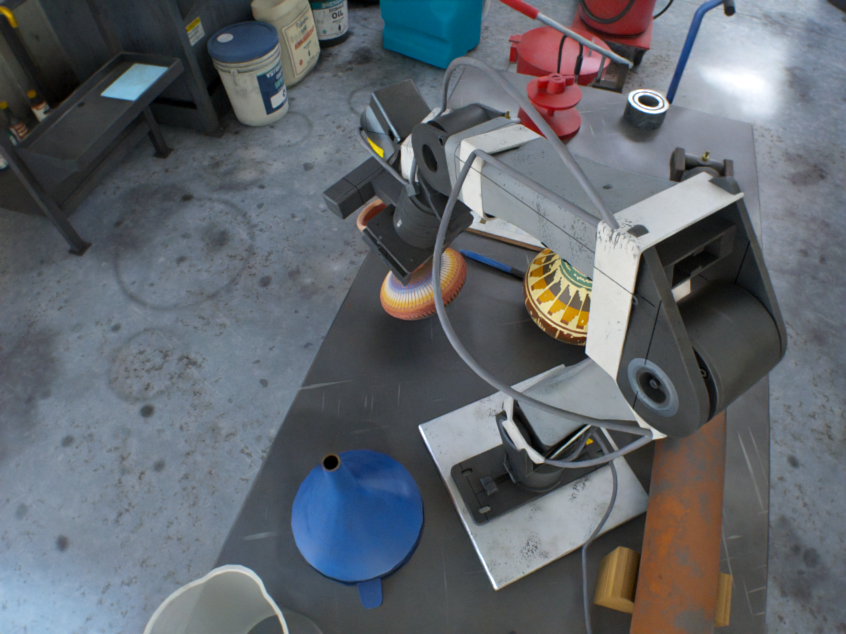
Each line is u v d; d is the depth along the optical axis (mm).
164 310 1879
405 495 590
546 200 320
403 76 2696
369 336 763
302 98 2591
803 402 1681
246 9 2518
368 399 708
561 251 328
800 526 1457
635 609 490
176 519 1473
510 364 738
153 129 2241
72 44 2269
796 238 2092
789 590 1359
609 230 257
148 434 1616
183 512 1485
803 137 2477
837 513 1473
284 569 588
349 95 2602
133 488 1520
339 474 471
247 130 2452
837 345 1804
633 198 287
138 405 1671
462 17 2597
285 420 690
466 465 629
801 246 2068
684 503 514
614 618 559
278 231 2091
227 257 2017
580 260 315
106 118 1748
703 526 500
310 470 654
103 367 1747
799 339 1819
